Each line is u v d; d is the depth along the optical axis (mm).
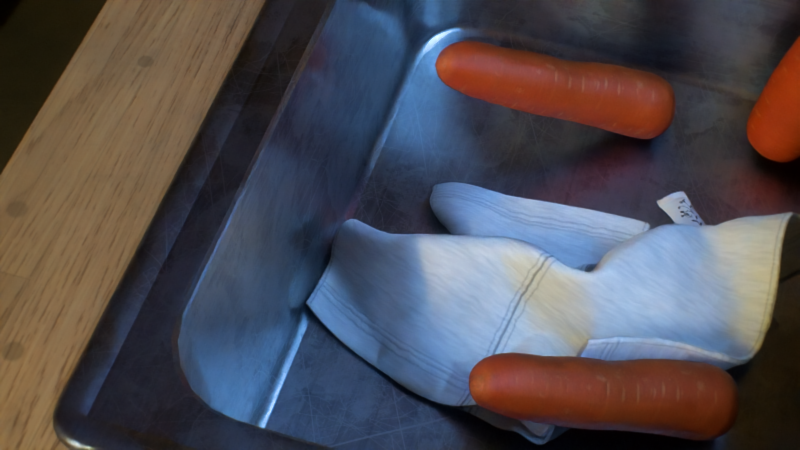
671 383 872
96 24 884
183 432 719
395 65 1066
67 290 770
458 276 934
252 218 833
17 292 769
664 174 1041
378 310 948
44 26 2107
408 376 930
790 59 997
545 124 1067
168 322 757
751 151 1055
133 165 820
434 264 934
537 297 941
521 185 1033
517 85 980
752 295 961
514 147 1054
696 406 877
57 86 854
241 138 830
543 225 1008
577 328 936
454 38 1116
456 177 1037
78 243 788
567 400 834
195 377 792
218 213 799
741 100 1084
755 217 982
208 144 825
